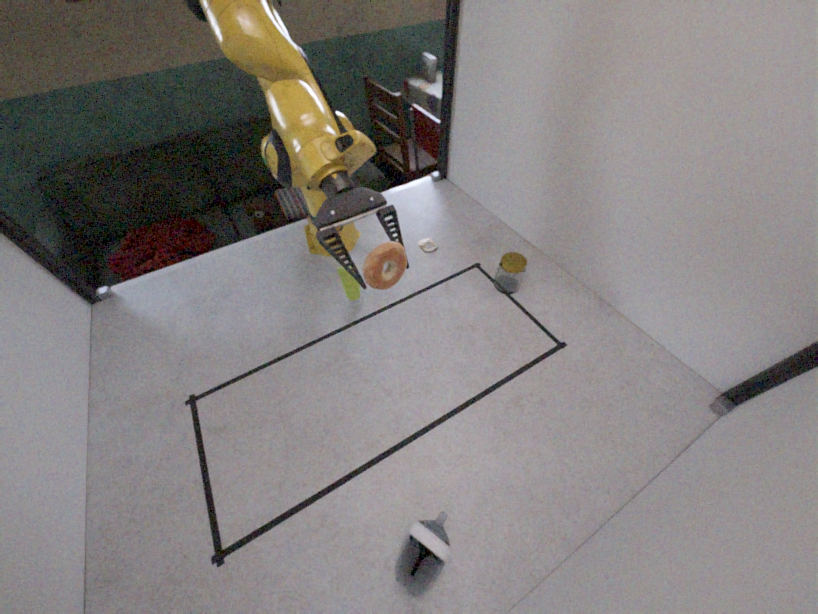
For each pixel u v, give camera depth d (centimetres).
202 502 62.9
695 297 70.6
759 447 42.7
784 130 49.2
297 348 84.4
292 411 73.9
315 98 53.2
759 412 55.3
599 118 72.3
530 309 90.7
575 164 82.0
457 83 105.8
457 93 107.7
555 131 82.9
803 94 46.2
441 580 54.8
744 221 58.0
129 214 161.9
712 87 54.2
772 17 45.6
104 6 131.7
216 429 71.7
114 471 66.7
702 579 27.0
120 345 86.2
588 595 38.5
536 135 88.3
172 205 170.7
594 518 59.8
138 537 59.5
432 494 62.9
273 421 72.6
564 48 72.3
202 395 76.8
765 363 64.3
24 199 157.7
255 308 93.1
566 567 52.5
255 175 182.4
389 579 55.1
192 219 161.7
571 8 67.6
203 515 61.5
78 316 87.2
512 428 70.5
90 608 53.3
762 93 49.6
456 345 83.9
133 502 63.1
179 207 172.8
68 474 62.3
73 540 57.1
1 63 127.1
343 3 173.2
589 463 65.7
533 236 105.4
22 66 130.4
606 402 73.6
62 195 146.2
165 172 161.9
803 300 55.5
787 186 51.5
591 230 86.1
